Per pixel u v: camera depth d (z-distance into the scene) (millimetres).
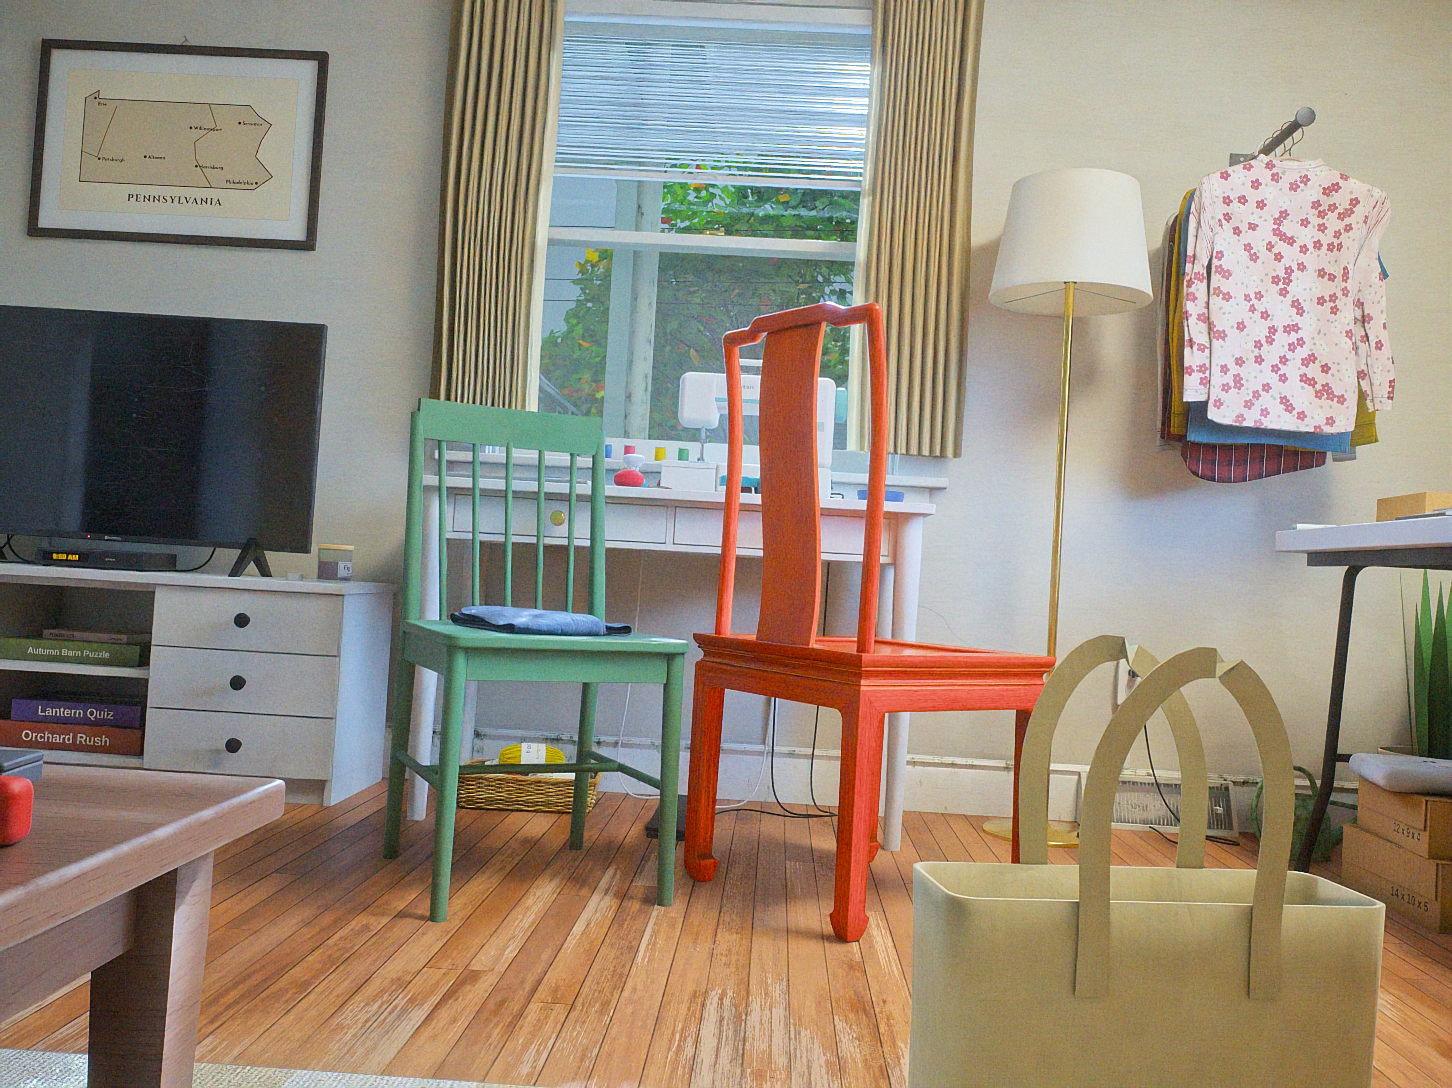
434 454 3271
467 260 3240
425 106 3343
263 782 757
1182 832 1095
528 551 3299
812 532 2173
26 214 3366
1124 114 3288
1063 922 952
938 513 3271
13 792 564
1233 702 3235
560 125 3313
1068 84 3295
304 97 3345
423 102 3343
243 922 1946
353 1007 1611
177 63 3357
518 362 3228
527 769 2306
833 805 3241
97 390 3099
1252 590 3242
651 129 3293
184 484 3085
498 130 3251
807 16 3270
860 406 3239
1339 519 3241
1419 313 3251
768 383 2261
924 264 3203
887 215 3210
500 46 3265
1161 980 963
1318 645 3233
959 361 3251
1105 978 953
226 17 3366
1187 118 3283
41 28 3380
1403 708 3222
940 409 3196
